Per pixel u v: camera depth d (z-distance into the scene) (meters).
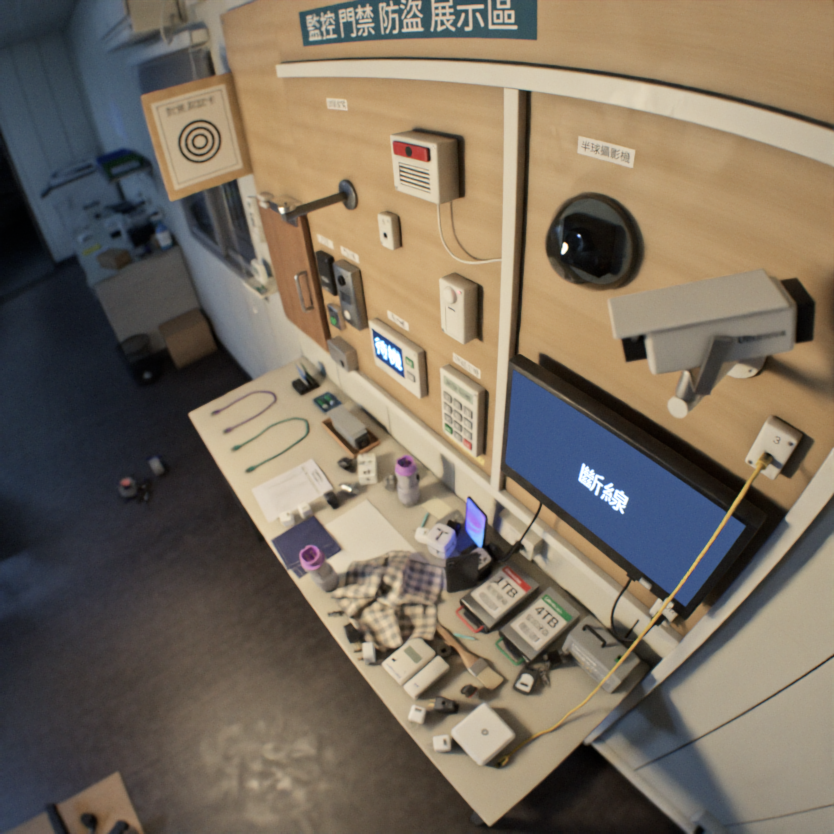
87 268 3.076
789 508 0.533
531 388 0.766
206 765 1.537
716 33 0.348
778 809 0.801
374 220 1.003
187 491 2.531
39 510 2.471
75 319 4.132
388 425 1.574
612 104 0.480
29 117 4.113
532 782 0.845
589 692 0.970
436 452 1.382
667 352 0.388
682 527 0.630
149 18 1.241
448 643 1.078
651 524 0.680
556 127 0.556
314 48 0.848
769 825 0.849
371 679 1.034
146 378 3.306
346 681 1.783
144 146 2.760
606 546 0.795
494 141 0.647
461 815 1.398
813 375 0.442
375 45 0.718
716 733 0.895
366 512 1.372
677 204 0.485
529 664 1.032
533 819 1.365
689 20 0.360
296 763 1.553
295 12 0.829
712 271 0.491
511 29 0.519
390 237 0.947
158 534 2.332
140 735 1.607
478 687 1.005
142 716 1.666
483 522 1.167
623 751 1.328
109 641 1.904
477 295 0.854
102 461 2.735
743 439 0.554
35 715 1.625
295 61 0.923
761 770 0.808
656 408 0.654
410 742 1.600
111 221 3.436
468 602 1.132
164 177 1.242
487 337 0.895
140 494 2.531
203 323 3.299
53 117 4.288
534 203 0.652
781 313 0.336
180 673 1.808
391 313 1.141
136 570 2.179
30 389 3.370
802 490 0.508
